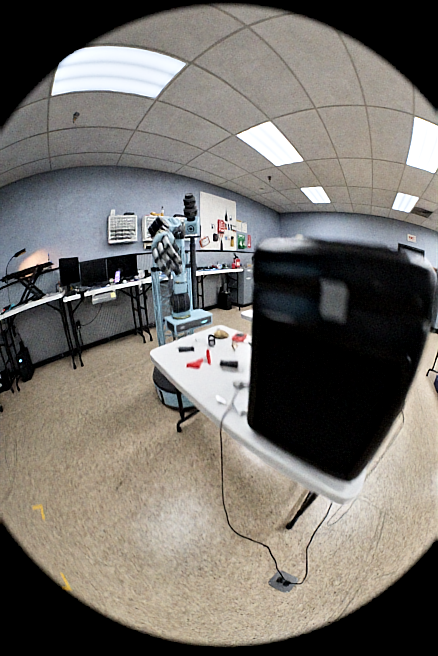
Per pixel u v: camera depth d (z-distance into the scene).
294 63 0.394
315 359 0.312
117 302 2.658
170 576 0.297
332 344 0.282
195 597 0.202
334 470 0.302
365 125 0.789
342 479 0.278
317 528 0.494
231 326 3.266
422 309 0.148
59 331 1.943
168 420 1.308
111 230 2.235
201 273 3.131
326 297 0.264
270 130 1.525
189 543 0.494
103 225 2.175
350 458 0.269
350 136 1.125
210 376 0.817
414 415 0.901
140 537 0.465
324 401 0.310
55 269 1.723
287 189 3.571
